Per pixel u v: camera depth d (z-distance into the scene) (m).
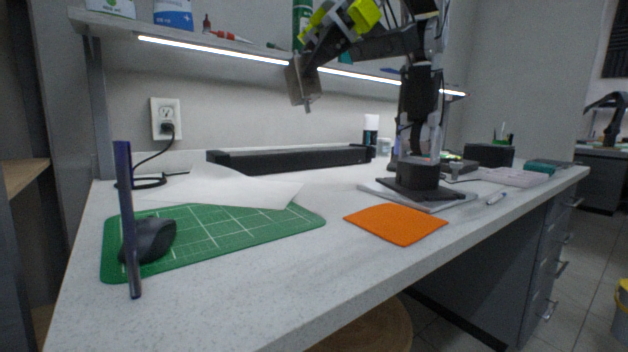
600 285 1.633
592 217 2.845
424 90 0.534
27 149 0.599
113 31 0.535
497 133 1.694
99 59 0.595
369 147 1.008
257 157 0.732
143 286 0.264
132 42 0.618
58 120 0.621
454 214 0.501
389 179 0.681
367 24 0.267
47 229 0.612
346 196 0.588
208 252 0.328
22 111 0.584
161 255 0.312
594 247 2.141
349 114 1.190
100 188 0.575
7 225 0.323
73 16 0.468
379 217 0.461
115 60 0.665
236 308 0.239
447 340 1.179
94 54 0.588
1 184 0.319
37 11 0.571
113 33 0.549
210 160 0.699
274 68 0.930
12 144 0.583
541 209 0.956
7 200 0.330
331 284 0.278
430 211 0.495
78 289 0.256
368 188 0.621
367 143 1.137
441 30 0.477
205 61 0.791
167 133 0.731
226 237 0.369
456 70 1.698
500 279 1.083
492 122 1.711
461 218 0.482
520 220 1.010
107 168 0.638
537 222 0.969
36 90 0.563
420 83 0.534
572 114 1.408
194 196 0.545
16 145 0.587
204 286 0.267
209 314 0.231
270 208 0.487
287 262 0.316
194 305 0.241
